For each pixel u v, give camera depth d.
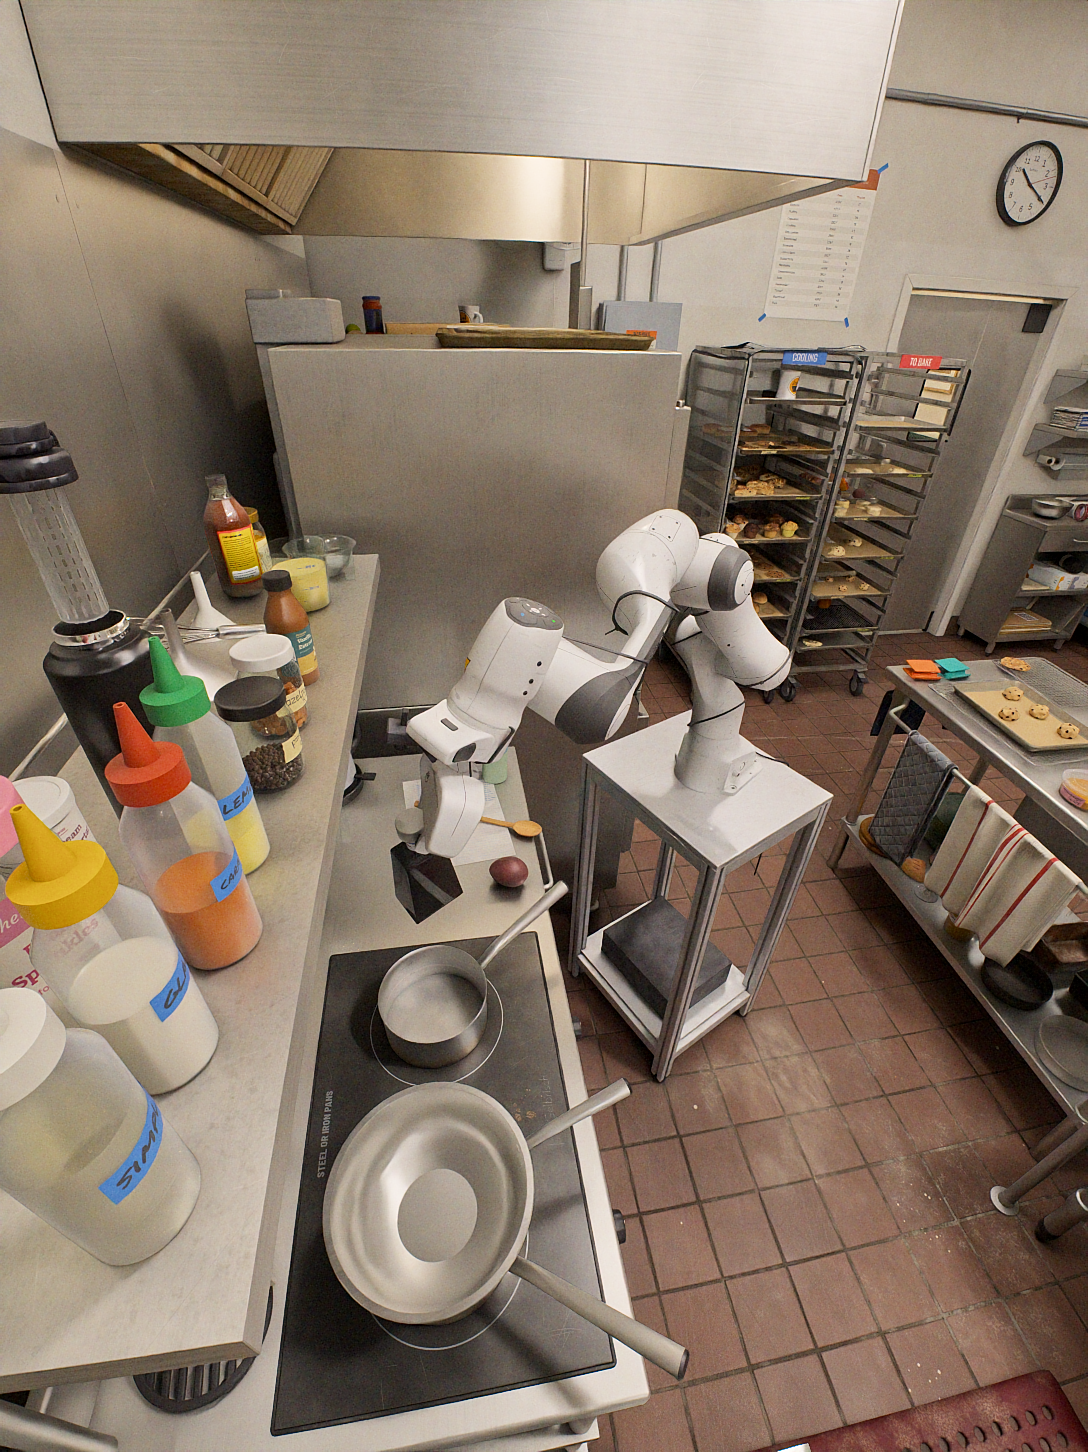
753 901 2.320
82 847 0.320
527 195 1.904
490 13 0.808
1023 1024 1.658
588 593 1.510
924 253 2.948
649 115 0.897
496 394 1.229
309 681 0.814
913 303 3.130
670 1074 1.781
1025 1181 1.430
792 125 0.929
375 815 1.366
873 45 0.885
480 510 1.355
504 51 0.833
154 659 0.436
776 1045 1.856
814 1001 1.981
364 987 1.014
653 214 1.886
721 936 2.187
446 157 1.819
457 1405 0.616
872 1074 1.785
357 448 1.244
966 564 4.006
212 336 1.397
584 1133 0.840
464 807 0.659
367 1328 0.662
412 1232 0.672
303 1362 0.637
